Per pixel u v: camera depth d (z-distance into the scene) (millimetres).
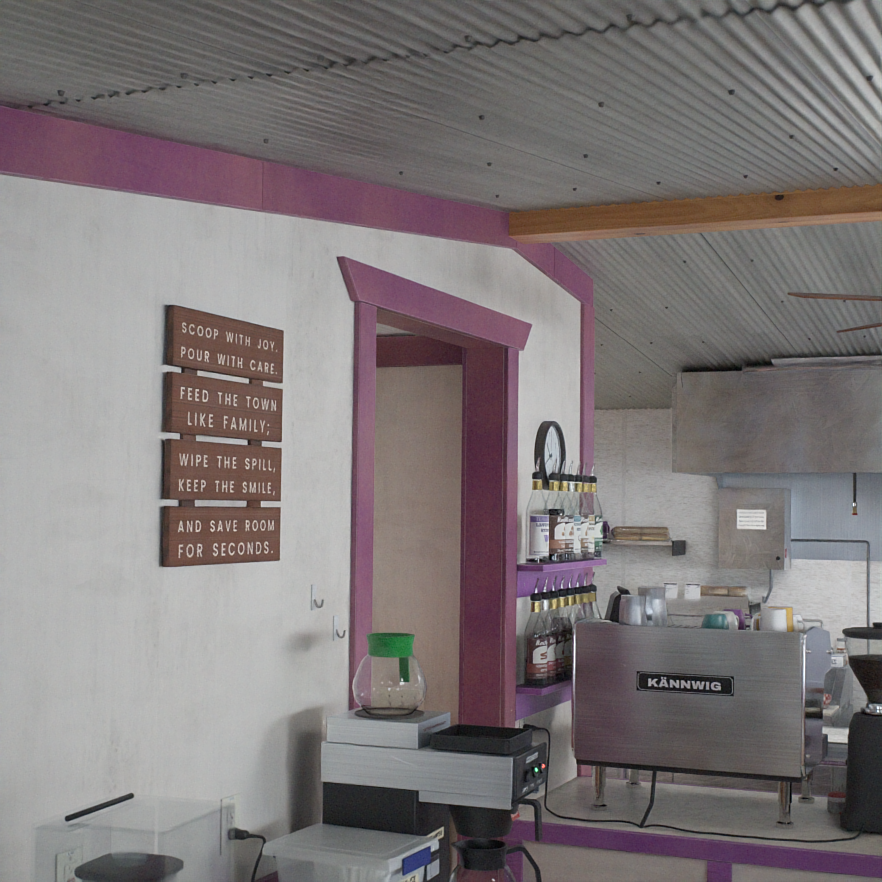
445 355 4637
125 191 2572
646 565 7798
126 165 2565
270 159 3023
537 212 4327
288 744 3125
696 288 5220
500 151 3030
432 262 3869
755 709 4187
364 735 3047
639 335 6041
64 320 2429
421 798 2988
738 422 6542
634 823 4204
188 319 2739
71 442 2444
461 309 3993
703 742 4244
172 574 2721
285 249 3131
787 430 6450
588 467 5081
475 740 2966
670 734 4285
